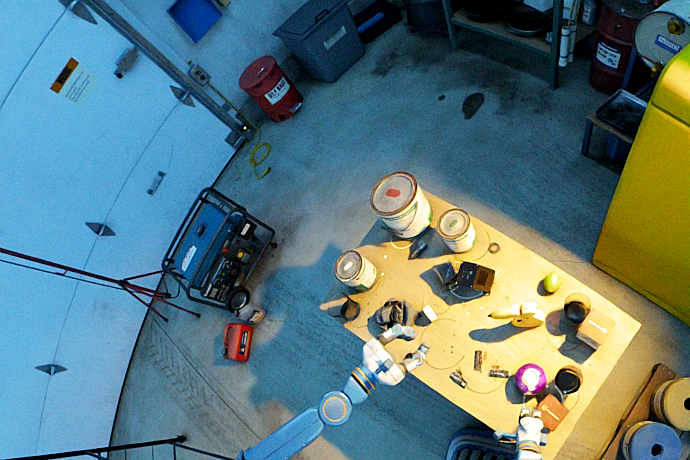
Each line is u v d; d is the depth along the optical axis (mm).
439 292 1057
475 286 983
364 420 1732
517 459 833
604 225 1396
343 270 890
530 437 873
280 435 502
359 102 1488
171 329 1409
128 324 1198
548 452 1152
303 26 922
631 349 1903
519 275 1089
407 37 1453
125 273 1020
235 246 1297
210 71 797
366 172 1579
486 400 1111
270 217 1492
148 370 1386
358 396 603
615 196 1158
